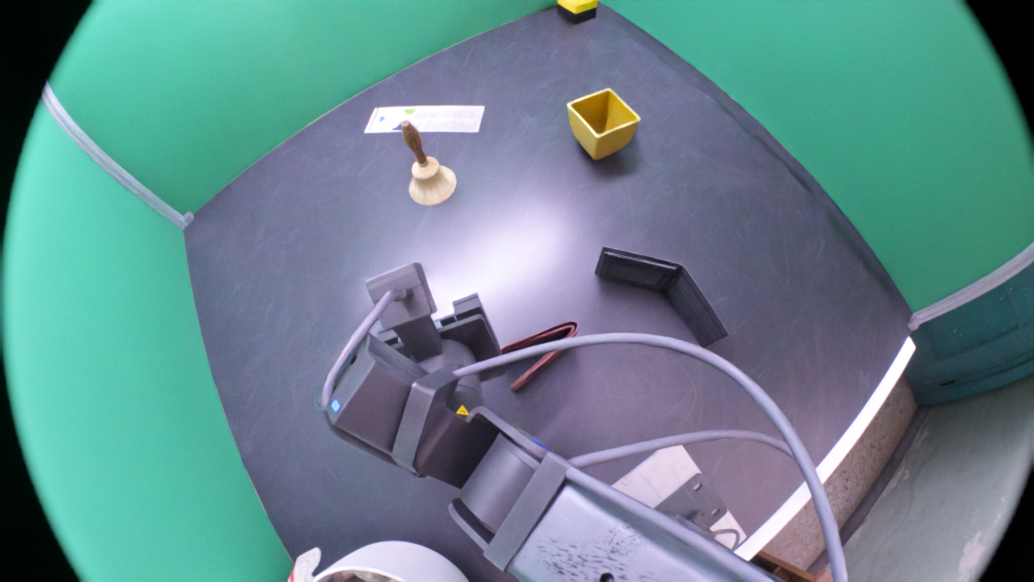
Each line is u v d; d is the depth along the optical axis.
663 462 0.478
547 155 0.650
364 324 0.226
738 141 0.655
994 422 0.594
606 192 0.622
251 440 0.510
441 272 0.587
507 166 0.645
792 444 0.137
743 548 0.441
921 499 0.764
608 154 0.633
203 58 0.431
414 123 0.688
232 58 0.475
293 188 0.657
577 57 0.736
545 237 0.599
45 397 0.160
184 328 0.525
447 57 0.753
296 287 0.590
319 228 0.624
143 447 0.308
